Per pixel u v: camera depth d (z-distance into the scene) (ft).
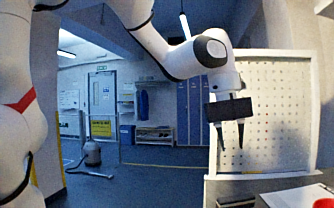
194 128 14.129
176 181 8.373
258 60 2.417
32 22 5.158
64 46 18.078
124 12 1.167
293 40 3.326
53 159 6.270
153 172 9.585
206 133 13.930
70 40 16.434
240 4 9.144
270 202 1.657
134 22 1.269
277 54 2.258
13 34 0.705
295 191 1.767
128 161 11.426
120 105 17.029
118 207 6.044
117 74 17.065
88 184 7.815
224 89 1.511
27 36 0.818
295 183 1.981
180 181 8.356
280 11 3.699
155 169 10.032
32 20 5.143
